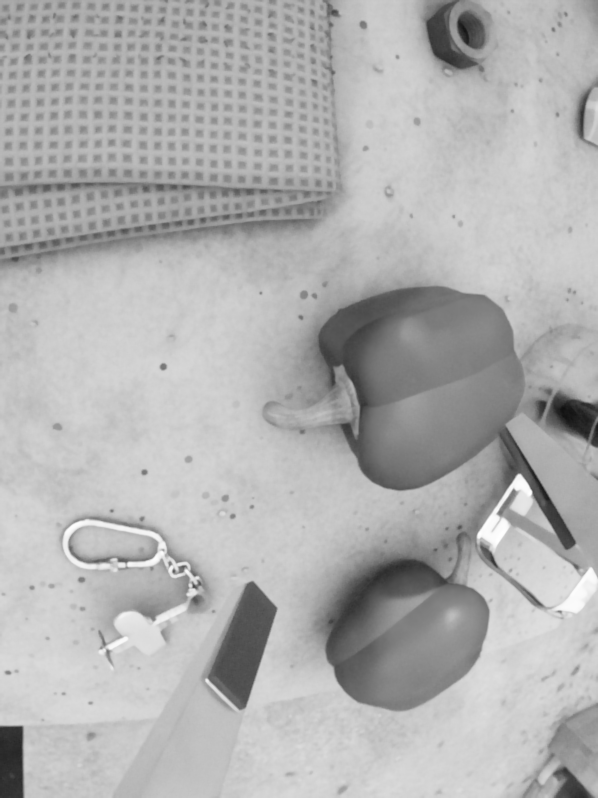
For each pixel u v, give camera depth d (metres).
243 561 0.262
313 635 0.296
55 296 0.196
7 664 0.235
